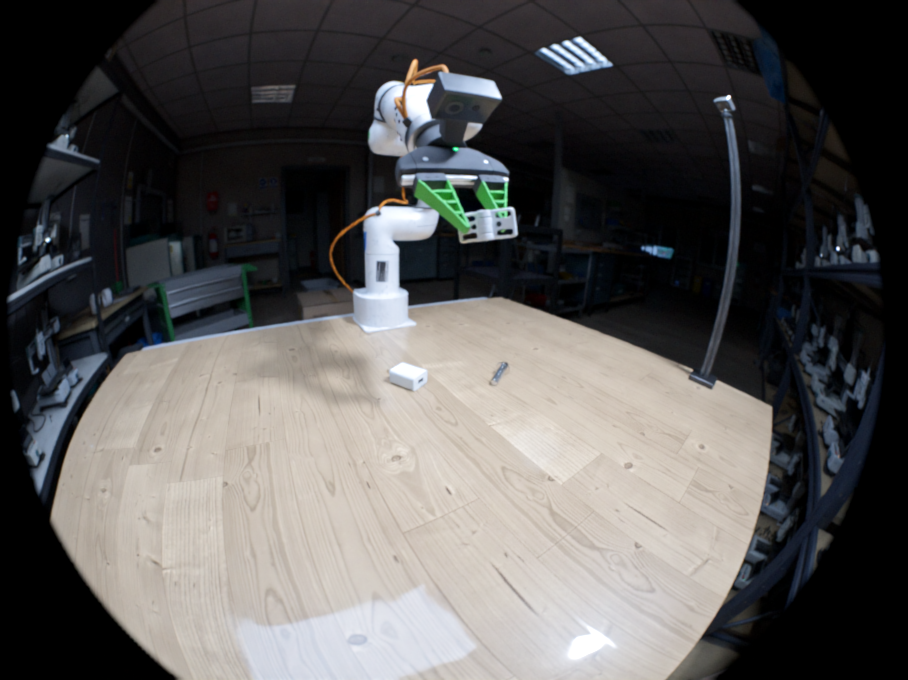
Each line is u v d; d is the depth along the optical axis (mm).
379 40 1720
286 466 267
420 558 189
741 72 614
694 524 178
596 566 169
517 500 247
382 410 382
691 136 2539
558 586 158
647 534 187
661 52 1142
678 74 1336
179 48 672
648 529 192
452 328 705
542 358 556
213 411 332
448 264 5442
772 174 1993
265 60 1614
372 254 645
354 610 138
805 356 663
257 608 115
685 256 6759
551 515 227
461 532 214
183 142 2708
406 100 321
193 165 2989
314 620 122
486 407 398
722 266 6066
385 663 99
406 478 272
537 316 829
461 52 1980
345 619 129
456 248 2393
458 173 300
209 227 3514
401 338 632
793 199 2097
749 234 4987
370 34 1601
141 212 1902
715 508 185
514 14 1284
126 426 242
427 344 606
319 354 537
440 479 273
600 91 2306
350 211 4752
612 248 3729
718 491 205
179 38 529
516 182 6505
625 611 120
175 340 1458
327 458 288
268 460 270
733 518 161
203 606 90
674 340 2878
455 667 99
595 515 221
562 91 2544
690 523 181
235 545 163
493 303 950
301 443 305
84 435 167
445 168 288
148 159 1755
